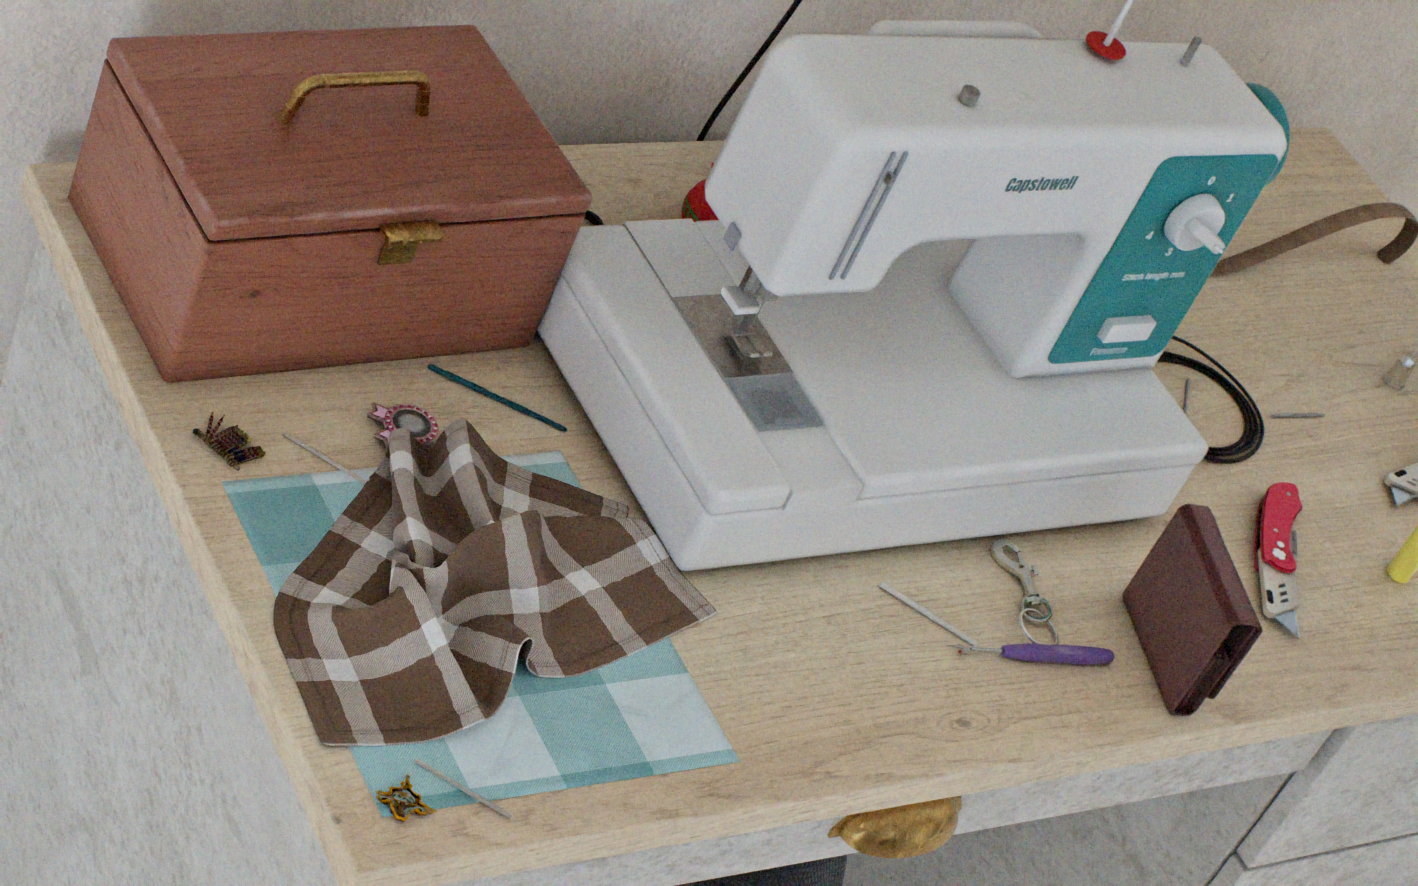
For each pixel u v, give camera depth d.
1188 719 1.838
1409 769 2.069
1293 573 1.962
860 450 1.802
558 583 1.747
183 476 1.726
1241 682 1.879
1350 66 2.440
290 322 1.783
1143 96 1.780
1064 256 1.853
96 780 1.927
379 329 1.824
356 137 1.785
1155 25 2.294
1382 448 2.117
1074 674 1.836
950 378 1.883
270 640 1.653
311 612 1.670
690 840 1.669
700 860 1.758
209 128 1.748
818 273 1.725
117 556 1.853
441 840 1.586
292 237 1.726
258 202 1.712
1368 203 2.363
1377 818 2.115
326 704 1.629
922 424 1.839
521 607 1.718
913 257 1.967
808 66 1.685
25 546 2.004
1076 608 1.882
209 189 1.707
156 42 1.794
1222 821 2.101
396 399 1.830
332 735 1.612
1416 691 1.927
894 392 1.854
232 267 1.722
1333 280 2.261
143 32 1.889
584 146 2.083
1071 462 1.862
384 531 1.740
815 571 1.832
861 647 1.794
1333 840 2.112
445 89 1.848
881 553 1.863
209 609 1.730
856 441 1.807
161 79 1.769
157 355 1.781
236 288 1.738
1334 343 2.197
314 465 1.766
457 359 1.875
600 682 1.706
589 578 1.755
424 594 1.656
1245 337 2.165
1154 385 1.946
